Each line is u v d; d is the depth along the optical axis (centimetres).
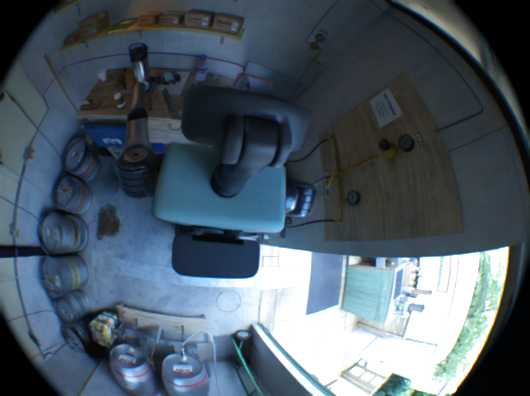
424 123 31.2
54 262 53.2
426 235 30.6
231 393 74.2
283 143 16.2
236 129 14.3
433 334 78.8
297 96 121.4
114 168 133.8
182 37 64.2
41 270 41.0
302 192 43.9
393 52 35.5
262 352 112.9
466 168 18.2
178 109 85.2
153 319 108.3
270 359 97.1
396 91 40.1
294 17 52.2
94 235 111.8
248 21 57.7
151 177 31.2
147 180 31.2
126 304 109.1
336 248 71.5
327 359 172.5
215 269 32.3
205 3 41.9
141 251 131.1
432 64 19.7
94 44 37.2
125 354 56.5
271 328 159.0
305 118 18.1
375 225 51.5
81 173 97.5
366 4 27.5
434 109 26.7
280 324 163.8
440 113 24.6
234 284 157.6
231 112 14.6
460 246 18.5
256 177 36.5
